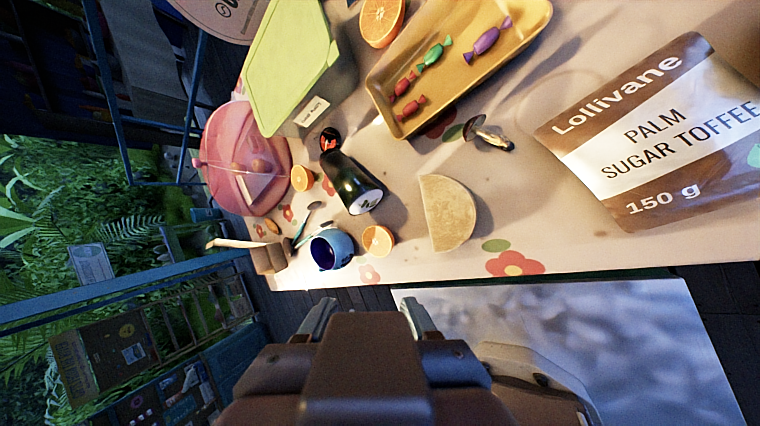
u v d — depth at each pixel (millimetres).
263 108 343
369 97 304
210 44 2234
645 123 142
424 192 252
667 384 273
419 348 75
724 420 250
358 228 383
